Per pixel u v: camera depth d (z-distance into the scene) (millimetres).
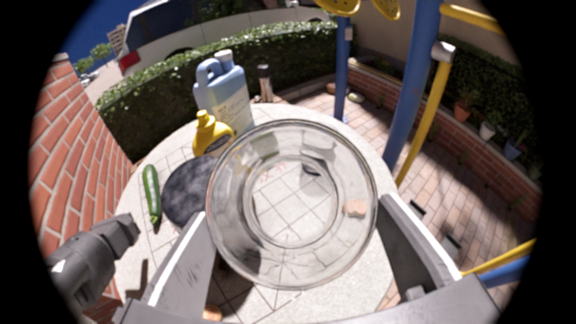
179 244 69
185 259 66
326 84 2236
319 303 273
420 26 334
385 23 1821
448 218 1014
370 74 1789
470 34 1025
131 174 939
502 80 855
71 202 334
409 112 545
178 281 57
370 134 1627
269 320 258
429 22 307
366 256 319
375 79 1784
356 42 2413
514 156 794
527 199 736
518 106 813
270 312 268
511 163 833
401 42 1827
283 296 286
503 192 967
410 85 482
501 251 727
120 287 273
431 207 1096
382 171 446
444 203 1096
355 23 2187
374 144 1541
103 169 631
